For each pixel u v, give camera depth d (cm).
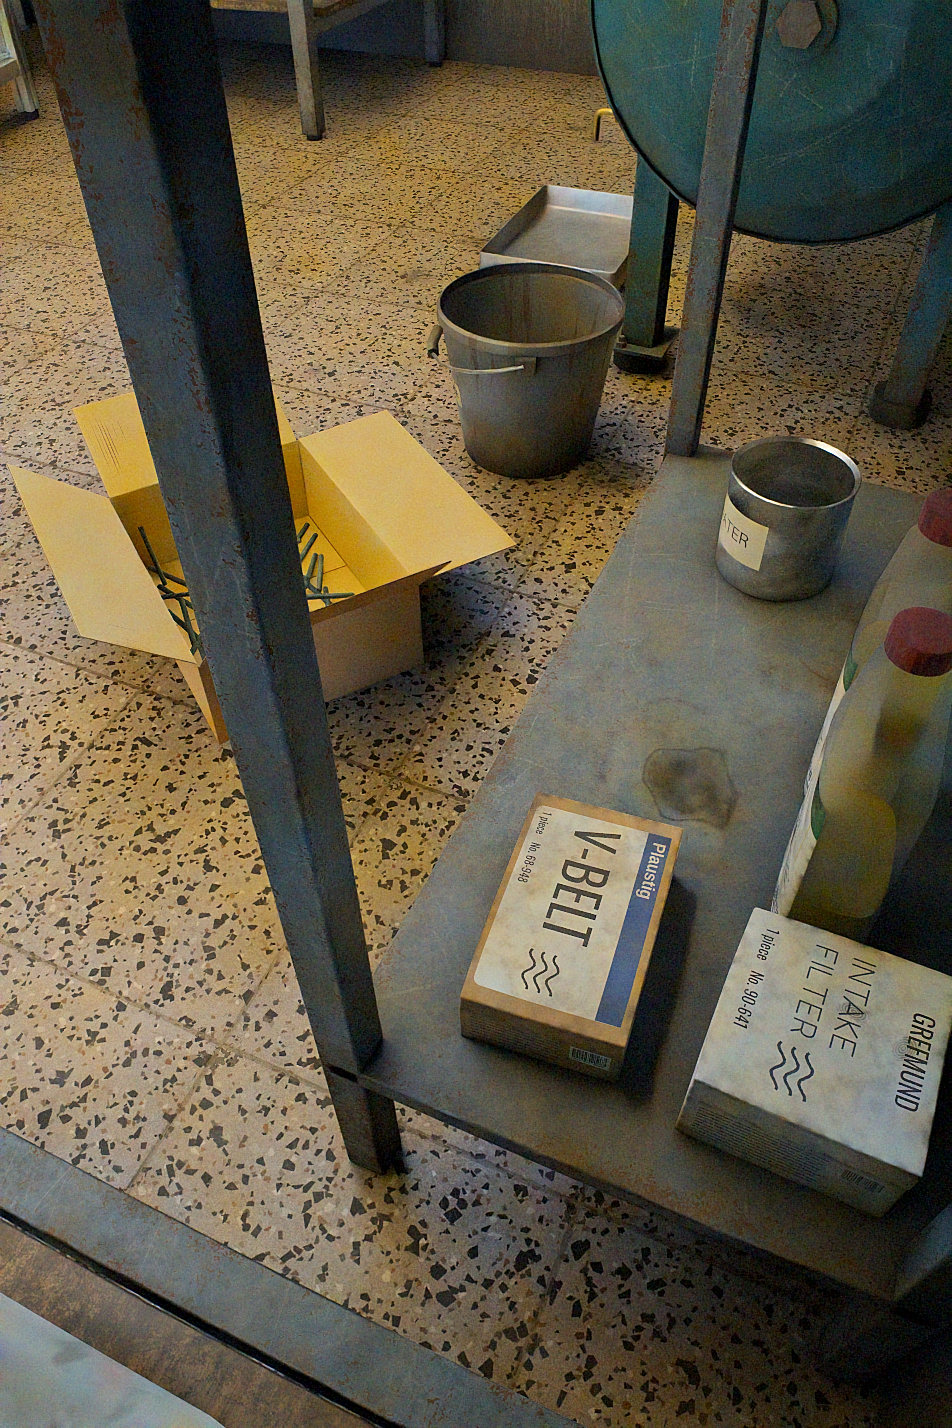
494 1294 68.1
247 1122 76.4
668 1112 58.7
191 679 102.9
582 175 208.0
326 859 45.8
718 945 66.1
